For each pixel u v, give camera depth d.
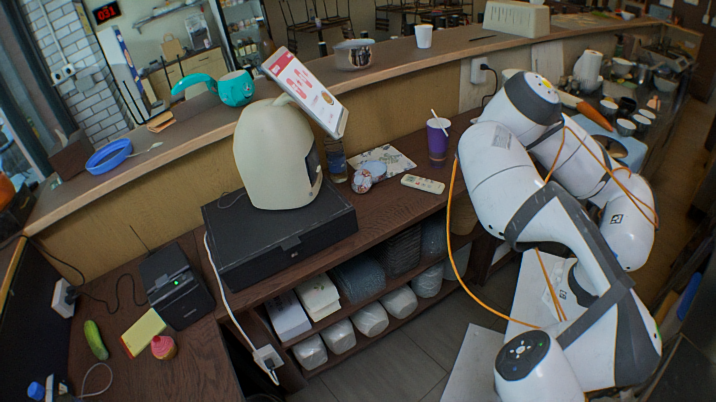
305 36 4.544
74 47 1.650
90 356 0.728
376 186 1.100
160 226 1.014
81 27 1.603
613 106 1.268
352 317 1.414
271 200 0.891
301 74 0.759
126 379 0.672
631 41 1.781
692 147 2.184
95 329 0.763
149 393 0.643
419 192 1.044
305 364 1.264
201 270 0.928
